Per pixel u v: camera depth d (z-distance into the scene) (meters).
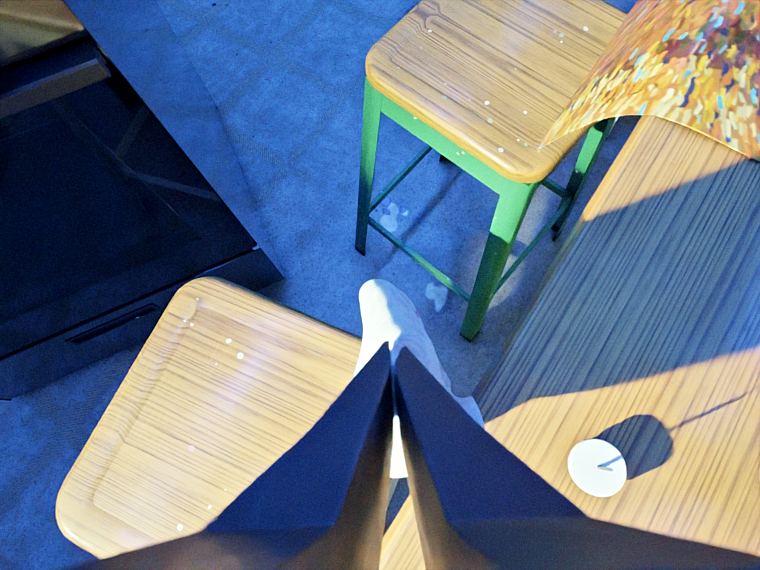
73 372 1.181
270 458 0.464
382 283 0.304
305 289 1.218
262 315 0.511
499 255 0.744
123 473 0.468
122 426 0.481
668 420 0.212
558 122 0.346
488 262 0.786
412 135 1.354
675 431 0.210
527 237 1.230
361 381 0.087
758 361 0.218
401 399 0.085
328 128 1.378
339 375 0.487
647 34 0.317
